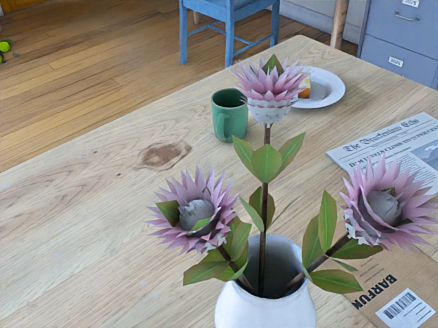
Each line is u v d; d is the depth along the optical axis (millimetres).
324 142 987
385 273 722
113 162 958
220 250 456
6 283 734
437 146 955
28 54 2997
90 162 960
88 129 2333
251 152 534
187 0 2558
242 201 515
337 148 961
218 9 2410
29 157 2174
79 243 793
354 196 381
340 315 673
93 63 2874
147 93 2581
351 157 937
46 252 780
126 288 720
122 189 894
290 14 3289
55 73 2791
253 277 639
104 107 2485
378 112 1067
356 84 1165
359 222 382
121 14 3458
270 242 557
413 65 2212
